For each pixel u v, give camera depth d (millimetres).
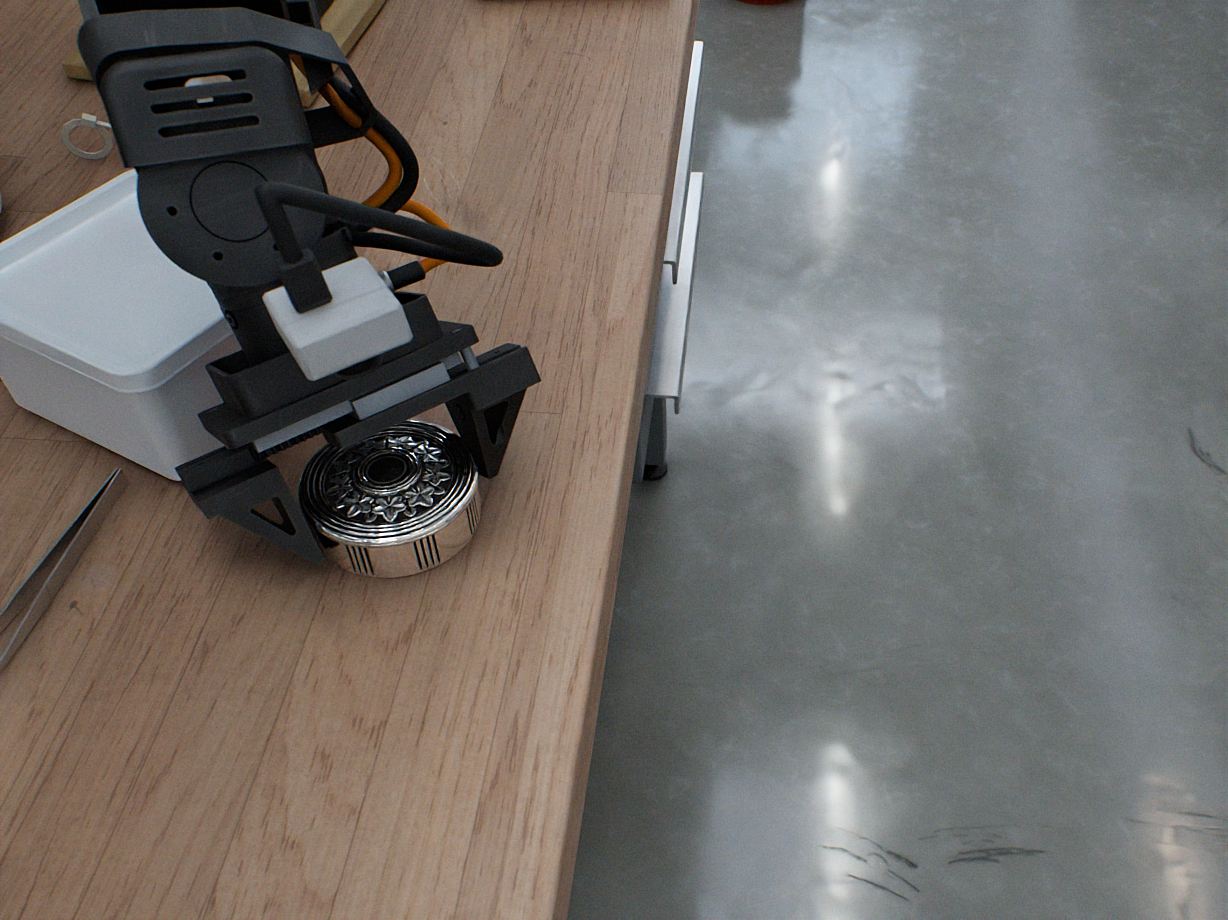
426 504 526
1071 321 2053
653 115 794
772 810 1433
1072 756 1492
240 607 521
